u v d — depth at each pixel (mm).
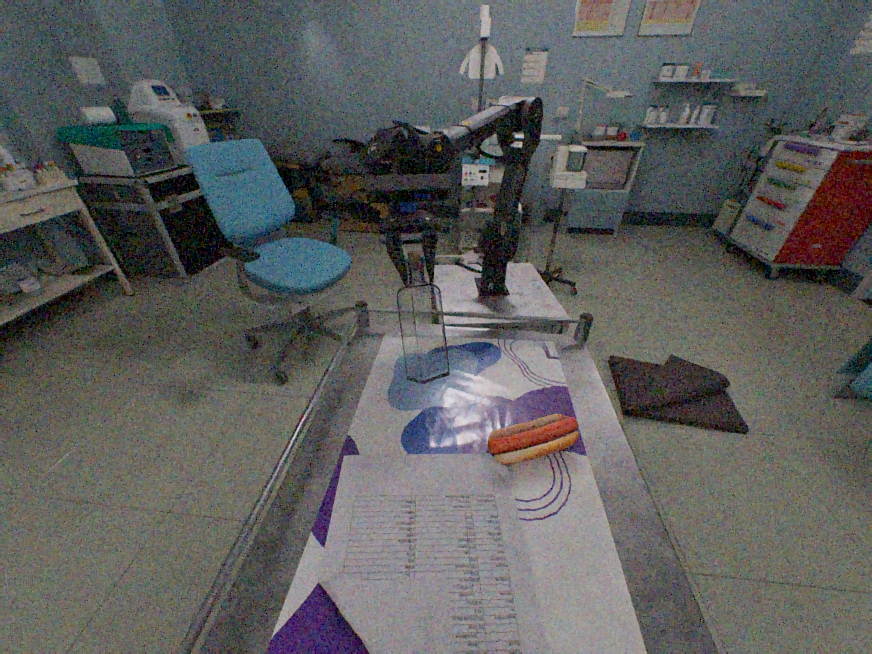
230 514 1243
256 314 2335
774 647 946
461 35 3080
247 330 1980
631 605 326
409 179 490
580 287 2648
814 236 2511
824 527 1204
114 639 960
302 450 467
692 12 2834
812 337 2118
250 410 1643
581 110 3222
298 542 373
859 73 2574
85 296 2537
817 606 1020
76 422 1583
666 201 3683
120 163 2256
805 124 2973
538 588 338
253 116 3636
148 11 3031
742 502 1277
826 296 2532
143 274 2712
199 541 1169
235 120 3676
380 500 409
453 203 3933
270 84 3452
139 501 1281
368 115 3518
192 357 1964
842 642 954
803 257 2603
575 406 531
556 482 428
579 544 370
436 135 584
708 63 3010
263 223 1759
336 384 571
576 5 2881
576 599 330
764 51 2927
